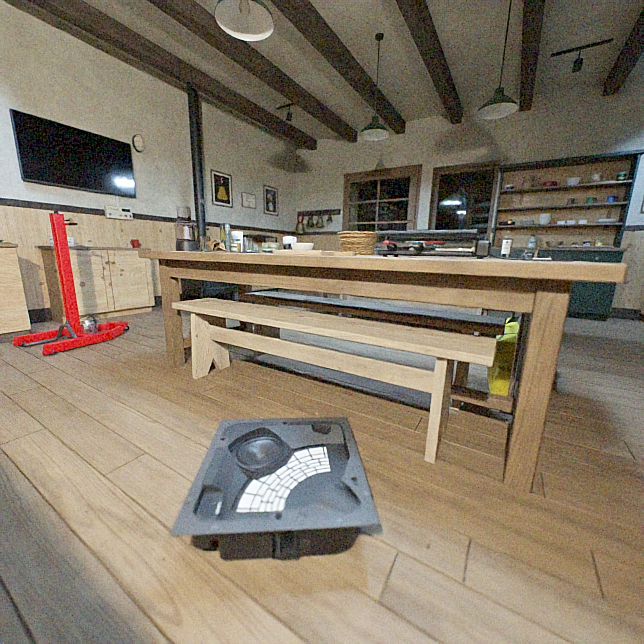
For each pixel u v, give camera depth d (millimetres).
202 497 820
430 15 2738
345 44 3164
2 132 2707
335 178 5800
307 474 940
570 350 2559
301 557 771
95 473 1042
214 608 657
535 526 878
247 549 746
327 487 828
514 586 714
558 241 4028
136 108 3590
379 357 2278
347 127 5097
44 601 663
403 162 5104
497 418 1456
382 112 4292
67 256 2332
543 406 926
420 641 608
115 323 2741
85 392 1623
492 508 935
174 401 1548
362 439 1267
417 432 1330
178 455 1143
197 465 1092
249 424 1129
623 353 2511
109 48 3292
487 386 1815
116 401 1535
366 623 636
